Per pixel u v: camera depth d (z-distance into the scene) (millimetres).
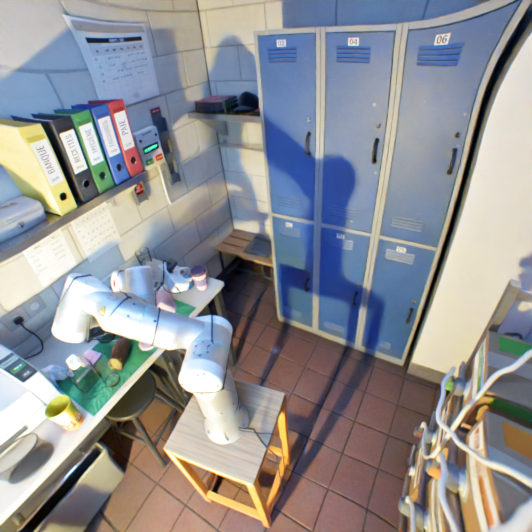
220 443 1044
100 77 1331
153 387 1508
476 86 1009
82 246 1491
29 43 1133
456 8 1237
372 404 1822
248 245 2367
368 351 2083
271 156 1574
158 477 1564
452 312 1551
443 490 602
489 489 577
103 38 1303
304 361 2085
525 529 515
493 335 817
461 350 1656
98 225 1544
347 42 1122
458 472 681
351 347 2144
